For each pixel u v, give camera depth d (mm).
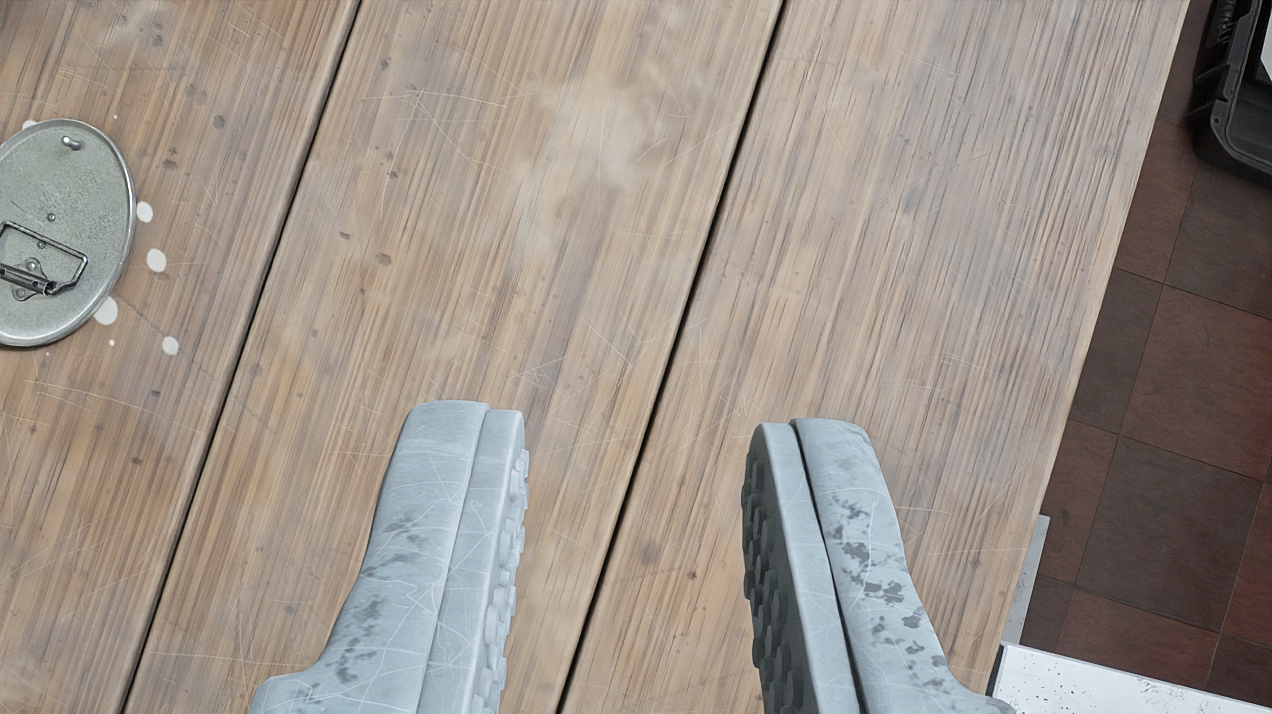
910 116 474
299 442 456
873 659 69
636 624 460
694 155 469
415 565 73
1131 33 480
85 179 452
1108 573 1366
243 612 453
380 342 460
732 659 462
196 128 458
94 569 450
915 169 473
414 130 463
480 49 466
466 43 466
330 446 457
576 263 465
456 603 71
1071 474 1368
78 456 451
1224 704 529
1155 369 1378
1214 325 1384
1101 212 477
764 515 89
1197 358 1381
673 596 462
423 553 75
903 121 474
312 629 454
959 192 474
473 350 461
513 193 465
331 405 458
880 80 474
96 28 457
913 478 469
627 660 460
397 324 460
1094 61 479
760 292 468
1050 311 474
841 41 473
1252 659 1372
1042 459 472
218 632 452
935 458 469
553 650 459
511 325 463
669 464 463
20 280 442
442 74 465
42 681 447
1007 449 471
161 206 456
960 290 472
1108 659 1362
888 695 66
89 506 451
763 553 88
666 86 470
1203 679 1367
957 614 468
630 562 461
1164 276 1382
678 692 460
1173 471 1374
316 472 456
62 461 451
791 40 472
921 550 468
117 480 452
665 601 461
